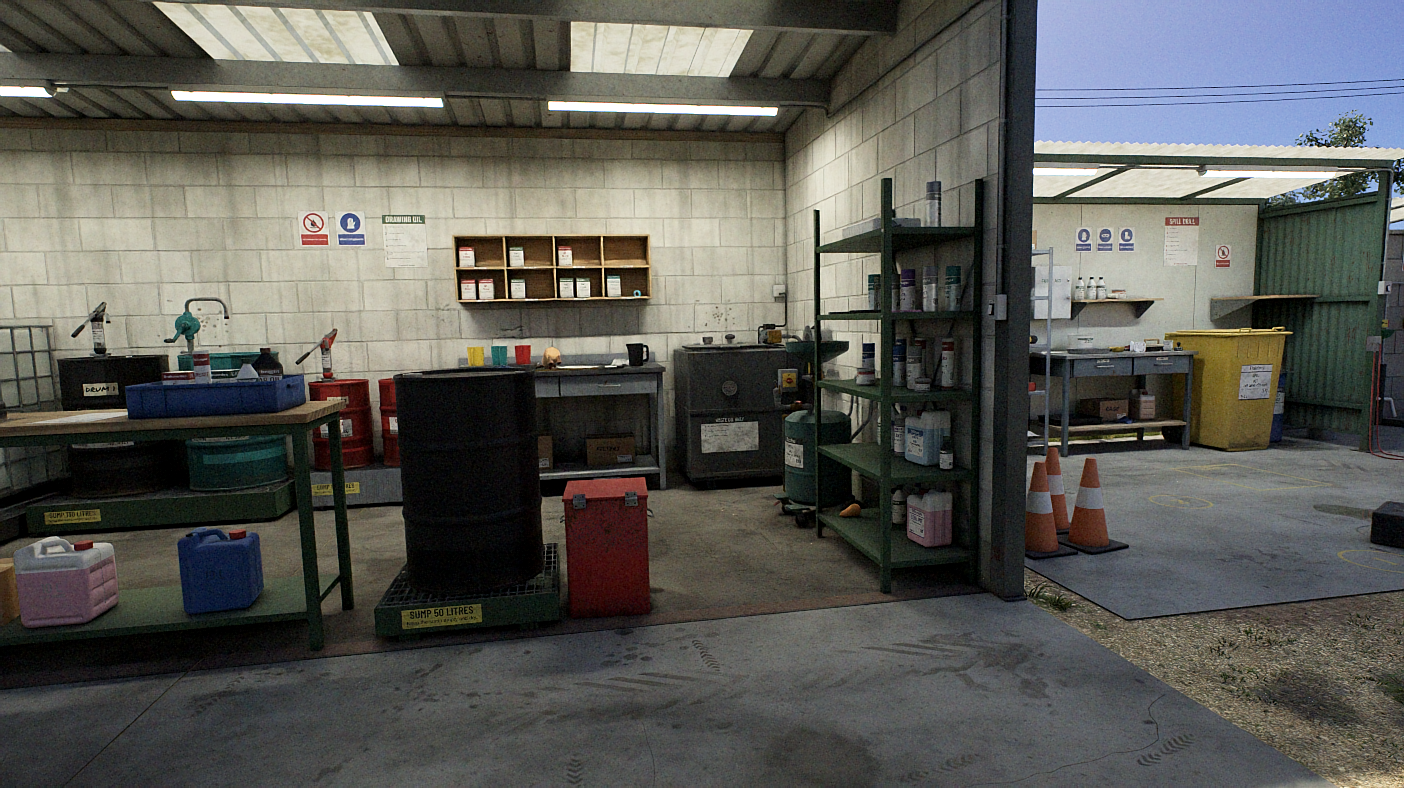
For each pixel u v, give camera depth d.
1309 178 6.366
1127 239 6.763
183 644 2.928
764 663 2.645
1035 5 2.921
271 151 5.257
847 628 2.924
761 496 5.120
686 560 3.798
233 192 5.239
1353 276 6.218
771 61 4.563
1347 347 6.289
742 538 4.154
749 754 2.096
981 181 3.169
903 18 3.833
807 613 3.082
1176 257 6.875
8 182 4.988
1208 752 2.052
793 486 4.417
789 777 1.986
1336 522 4.168
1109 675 2.497
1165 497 4.810
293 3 3.396
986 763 2.027
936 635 2.841
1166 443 6.725
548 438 5.430
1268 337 6.146
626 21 3.693
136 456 4.747
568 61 4.492
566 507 3.032
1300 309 6.684
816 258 3.997
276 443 5.014
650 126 5.660
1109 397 6.900
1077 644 2.735
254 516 4.737
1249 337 6.112
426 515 2.968
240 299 5.318
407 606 2.884
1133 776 1.955
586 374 5.172
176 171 5.162
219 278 5.279
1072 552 3.721
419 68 4.434
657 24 3.740
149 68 4.180
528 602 2.969
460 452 2.922
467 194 5.524
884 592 3.284
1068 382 6.140
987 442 3.235
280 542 4.298
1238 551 3.716
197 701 2.474
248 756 2.147
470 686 2.530
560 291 5.574
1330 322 6.419
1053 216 6.608
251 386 2.763
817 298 4.021
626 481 3.320
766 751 2.108
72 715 2.403
